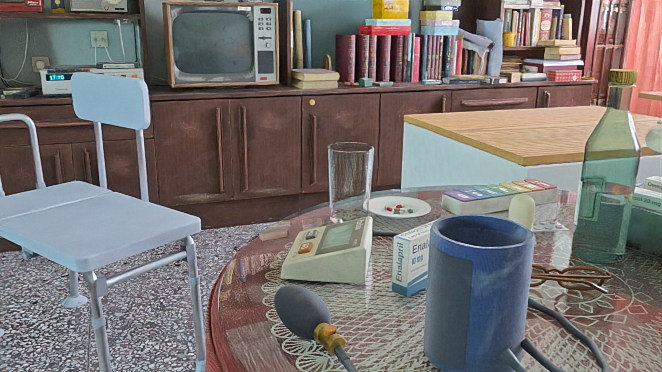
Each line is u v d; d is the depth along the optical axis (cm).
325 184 322.5
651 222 83.5
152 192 290.4
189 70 285.4
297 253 77.6
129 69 274.4
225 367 59.8
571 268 71.8
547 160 134.0
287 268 75.4
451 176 162.1
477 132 159.0
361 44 330.1
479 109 344.7
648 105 389.2
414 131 180.9
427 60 346.1
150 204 187.5
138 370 185.4
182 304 228.2
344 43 330.9
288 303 61.8
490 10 361.6
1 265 262.3
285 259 76.9
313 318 59.6
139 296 234.4
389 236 91.6
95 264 148.3
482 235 60.6
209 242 291.3
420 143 177.8
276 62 297.6
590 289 73.5
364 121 320.7
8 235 166.7
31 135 200.3
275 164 309.2
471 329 53.8
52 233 161.7
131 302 229.4
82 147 273.5
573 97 366.7
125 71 274.0
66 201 189.7
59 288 240.7
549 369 54.6
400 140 331.6
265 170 308.1
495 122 174.6
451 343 55.0
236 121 295.8
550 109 200.7
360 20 351.8
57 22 296.3
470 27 377.2
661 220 82.2
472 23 376.9
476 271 52.2
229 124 294.9
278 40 327.1
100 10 281.8
